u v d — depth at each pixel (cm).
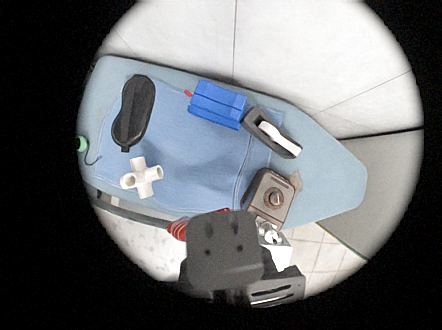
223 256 8.6
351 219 52.8
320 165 42.4
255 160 39.9
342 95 35.7
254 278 8.2
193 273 7.8
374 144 52.6
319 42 22.5
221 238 9.0
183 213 36.3
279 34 23.2
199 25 25.0
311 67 29.1
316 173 41.9
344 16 16.8
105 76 37.5
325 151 43.1
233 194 38.2
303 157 42.0
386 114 37.5
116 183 34.5
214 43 29.2
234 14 21.3
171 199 36.0
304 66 29.4
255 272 8.3
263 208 33.0
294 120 43.0
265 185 35.2
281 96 45.6
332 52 23.7
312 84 34.9
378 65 22.7
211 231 9.3
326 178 42.1
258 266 8.5
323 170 42.3
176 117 38.7
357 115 43.8
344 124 54.1
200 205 36.8
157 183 36.1
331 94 36.8
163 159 37.1
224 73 40.5
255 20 21.6
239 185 38.7
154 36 30.2
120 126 35.3
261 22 21.7
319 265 119.8
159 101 38.5
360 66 24.5
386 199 41.6
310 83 34.7
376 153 50.8
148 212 86.6
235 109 30.9
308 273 117.7
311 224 123.5
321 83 33.5
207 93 30.7
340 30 19.1
